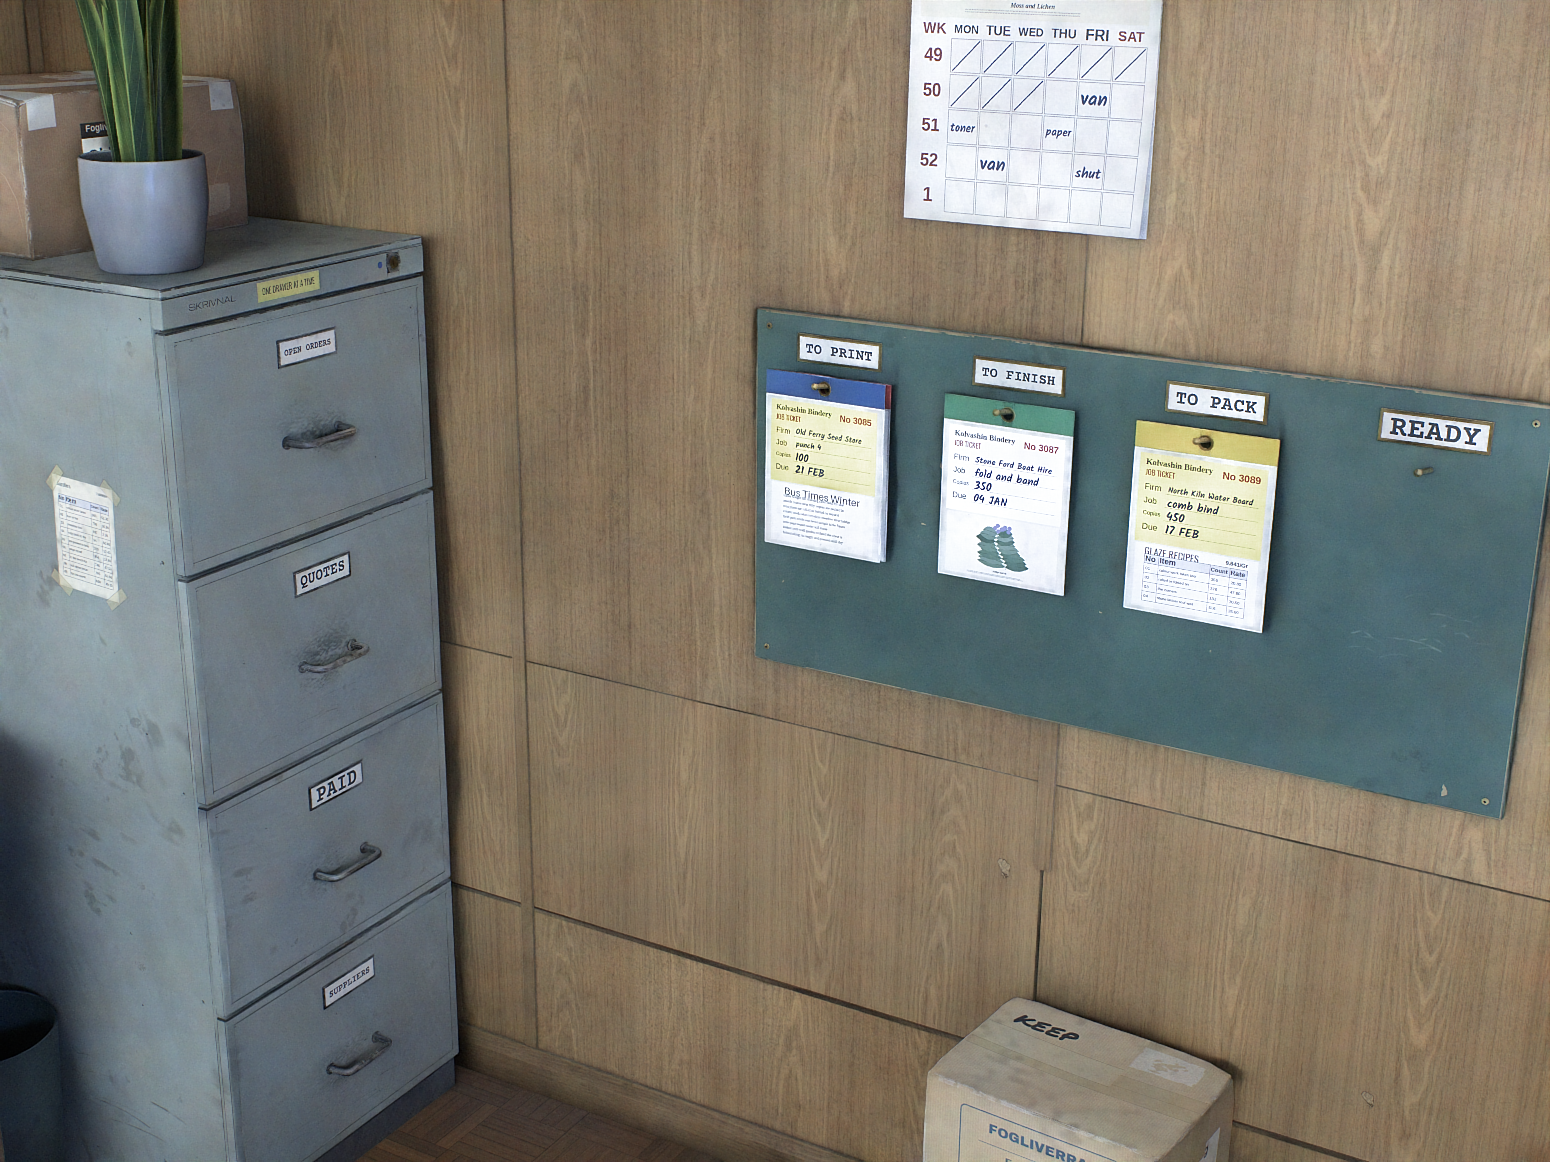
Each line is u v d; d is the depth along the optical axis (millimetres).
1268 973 2433
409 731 2870
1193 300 2249
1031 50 2257
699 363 2603
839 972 2763
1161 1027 2529
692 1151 2967
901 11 2329
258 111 2864
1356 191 2127
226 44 2859
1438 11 2037
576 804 2922
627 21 2517
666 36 2494
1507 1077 2315
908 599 2523
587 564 2788
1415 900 2312
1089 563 2383
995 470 2380
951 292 2395
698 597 2708
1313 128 2131
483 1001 3132
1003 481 2379
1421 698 2225
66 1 2914
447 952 3042
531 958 3048
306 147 2837
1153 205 2242
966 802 2583
